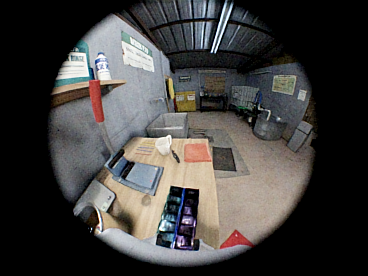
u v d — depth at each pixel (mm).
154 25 854
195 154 396
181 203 185
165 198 218
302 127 659
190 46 1779
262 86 2076
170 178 293
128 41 358
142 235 97
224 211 582
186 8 493
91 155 255
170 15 647
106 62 203
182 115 1189
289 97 1015
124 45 342
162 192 238
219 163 1235
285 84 1031
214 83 3510
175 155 350
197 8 480
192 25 956
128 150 461
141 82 694
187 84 3764
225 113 3593
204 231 114
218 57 2274
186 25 949
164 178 293
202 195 220
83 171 189
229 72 3055
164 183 273
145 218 148
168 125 1318
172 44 1652
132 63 501
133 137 610
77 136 187
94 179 232
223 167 1151
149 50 690
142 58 613
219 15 565
